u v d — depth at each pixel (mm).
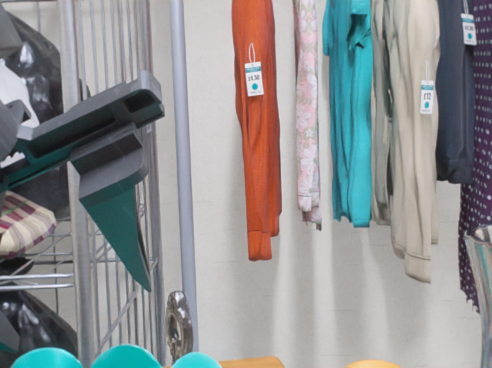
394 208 1613
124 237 368
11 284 1807
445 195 2034
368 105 1571
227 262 2061
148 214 2050
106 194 344
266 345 2083
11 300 1789
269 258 1566
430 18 1441
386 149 1787
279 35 1997
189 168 1736
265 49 1501
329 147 2025
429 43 1446
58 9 1187
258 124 1490
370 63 1520
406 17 1468
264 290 2067
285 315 2074
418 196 1508
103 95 358
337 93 1675
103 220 355
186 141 1727
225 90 2014
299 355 2084
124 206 351
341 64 1636
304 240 2052
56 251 2064
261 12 1475
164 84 2014
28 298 1809
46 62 1722
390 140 1622
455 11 1588
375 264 2056
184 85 1715
